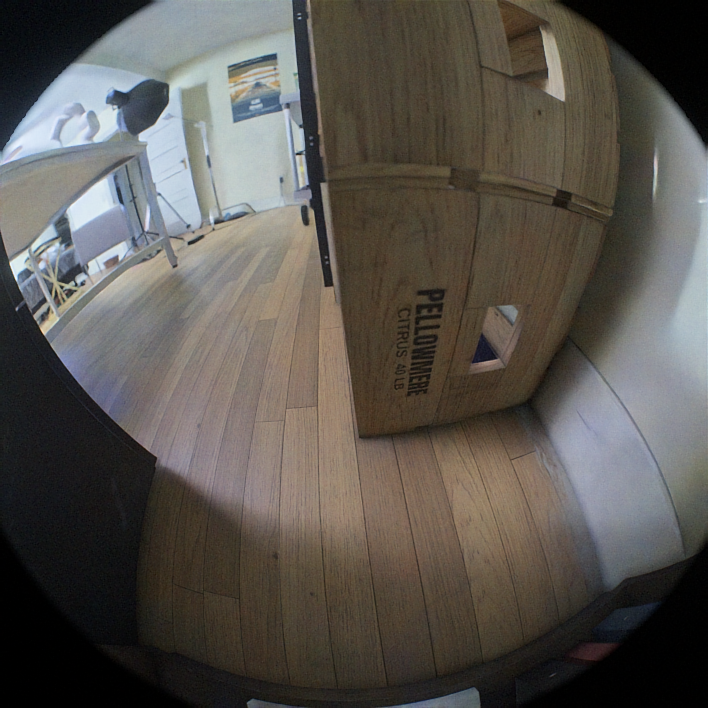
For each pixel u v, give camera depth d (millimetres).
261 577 198
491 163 130
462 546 218
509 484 270
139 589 129
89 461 161
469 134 116
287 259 994
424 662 96
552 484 250
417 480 300
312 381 458
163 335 634
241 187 2384
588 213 150
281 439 365
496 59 67
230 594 171
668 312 106
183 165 1886
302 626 147
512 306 397
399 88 95
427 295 207
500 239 175
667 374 110
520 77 162
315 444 357
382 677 83
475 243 177
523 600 134
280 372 481
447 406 329
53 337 382
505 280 202
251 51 1149
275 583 193
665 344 113
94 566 82
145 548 191
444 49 69
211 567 197
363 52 75
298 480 311
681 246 70
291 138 1072
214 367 505
